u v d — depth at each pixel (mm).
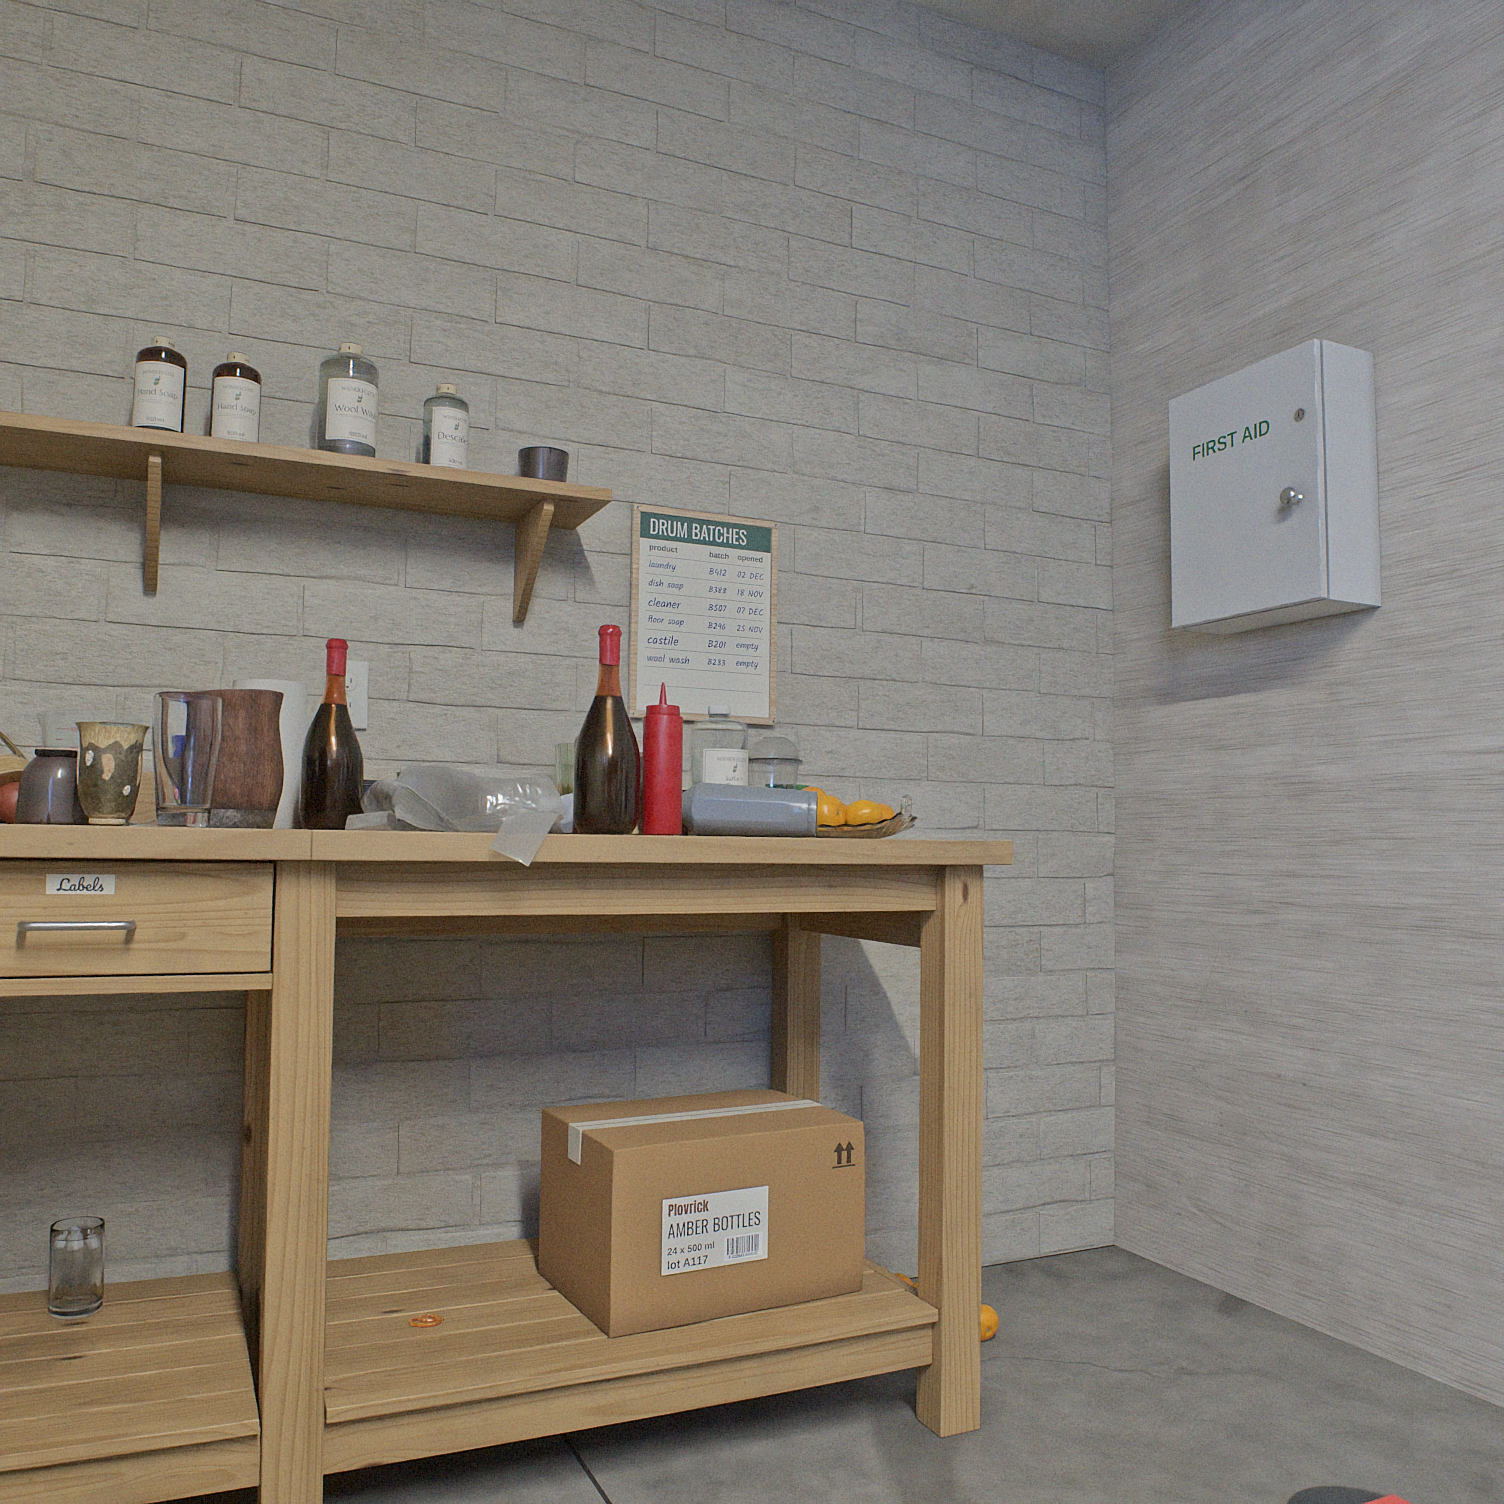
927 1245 1877
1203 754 2560
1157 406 2720
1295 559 2175
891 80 2658
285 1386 1453
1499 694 1978
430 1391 1532
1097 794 2779
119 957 1408
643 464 2366
